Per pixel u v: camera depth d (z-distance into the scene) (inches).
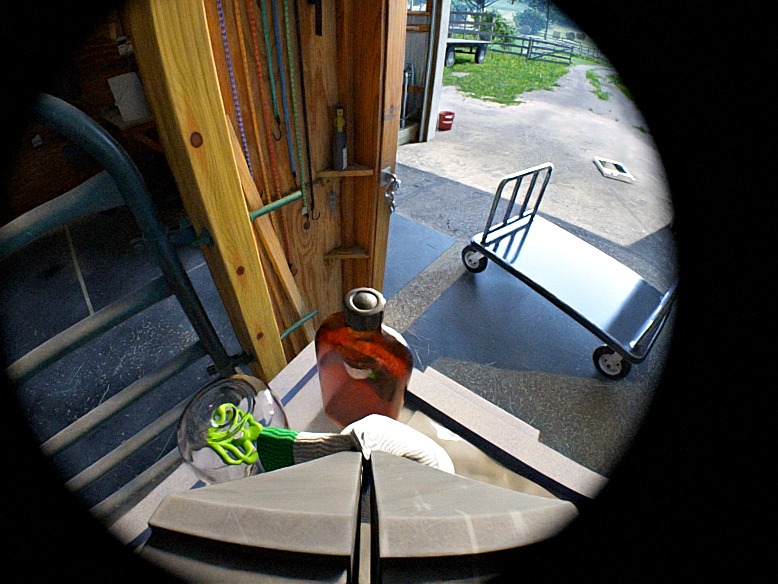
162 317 71.08
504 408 51.54
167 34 17.11
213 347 35.11
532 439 12.69
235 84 27.06
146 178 124.33
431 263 83.06
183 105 20.10
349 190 43.79
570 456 43.79
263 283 34.15
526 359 58.81
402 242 90.70
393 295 74.14
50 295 78.04
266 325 37.97
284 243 41.48
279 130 32.50
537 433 13.88
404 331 65.75
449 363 59.31
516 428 14.19
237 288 31.72
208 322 33.11
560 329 63.83
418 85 153.71
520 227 74.80
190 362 33.89
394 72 33.29
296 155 36.11
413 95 158.59
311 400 15.20
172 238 25.60
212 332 34.10
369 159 39.55
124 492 35.40
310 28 29.32
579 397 51.51
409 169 131.97
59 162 107.56
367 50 31.64
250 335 36.69
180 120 20.45
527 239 70.79
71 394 55.09
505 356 59.71
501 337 63.32
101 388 56.49
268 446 5.62
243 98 28.28
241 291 32.32
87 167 108.12
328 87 34.63
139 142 127.47
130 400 29.69
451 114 175.26
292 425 14.26
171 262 26.53
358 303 8.84
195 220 29.00
